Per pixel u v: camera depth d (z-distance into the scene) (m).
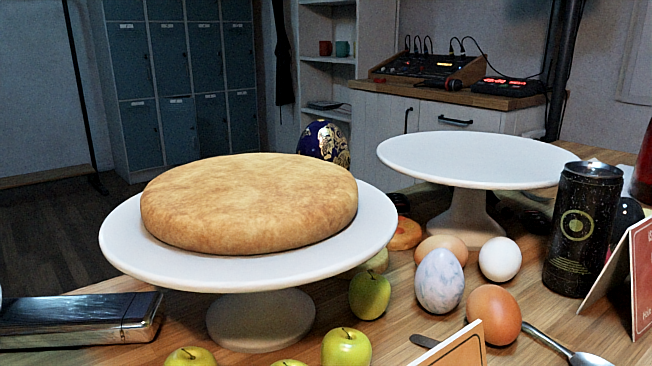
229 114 3.904
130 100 3.359
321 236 0.311
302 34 2.879
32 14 3.268
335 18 2.964
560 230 0.426
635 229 0.363
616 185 0.393
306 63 2.959
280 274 0.274
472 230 0.540
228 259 0.292
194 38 3.533
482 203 0.546
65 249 2.500
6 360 0.355
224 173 0.359
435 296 0.390
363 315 0.395
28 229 2.753
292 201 0.310
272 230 0.289
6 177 3.169
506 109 1.635
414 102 1.991
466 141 0.594
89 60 3.581
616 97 1.867
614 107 1.890
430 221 0.589
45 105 3.478
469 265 0.499
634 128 1.849
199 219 0.290
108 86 3.400
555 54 2.007
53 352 0.365
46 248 2.512
